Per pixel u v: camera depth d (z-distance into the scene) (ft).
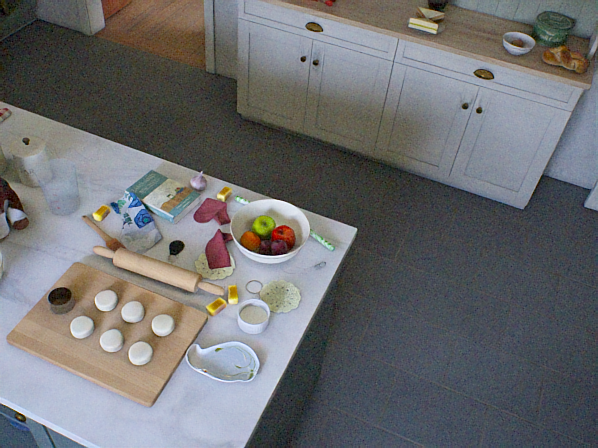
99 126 12.142
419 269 10.050
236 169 11.508
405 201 11.208
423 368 8.715
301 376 6.804
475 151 10.686
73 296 5.466
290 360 5.305
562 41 9.676
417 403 8.315
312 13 10.110
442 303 9.578
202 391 4.976
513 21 10.289
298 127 11.952
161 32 14.955
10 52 13.840
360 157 12.029
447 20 10.138
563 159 11.662
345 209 10.943
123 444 4.616
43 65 13.555
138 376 4.951
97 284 5.581
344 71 10.727
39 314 5.305
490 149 10.537
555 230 10.943
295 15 10.406
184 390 4.970
